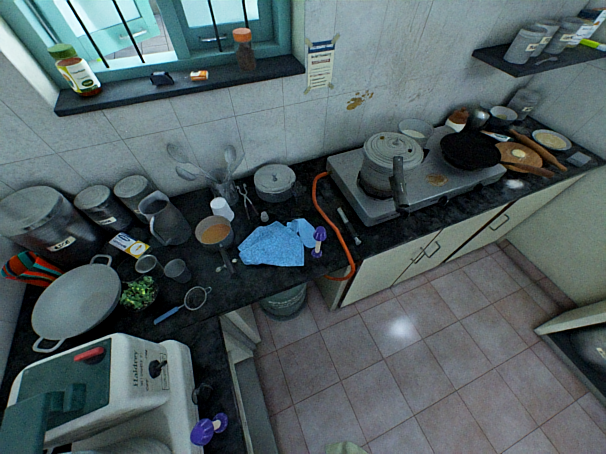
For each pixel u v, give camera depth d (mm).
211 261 878
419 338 1511
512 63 984
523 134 1347
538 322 1571
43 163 766
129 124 774
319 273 854
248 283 831
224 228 936
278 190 997
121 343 462
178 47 766
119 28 804
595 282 1420
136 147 838
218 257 888
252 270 859
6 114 642
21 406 345
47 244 753
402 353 1461
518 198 1088
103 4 755
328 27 777
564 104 1297
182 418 541
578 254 1453
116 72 756
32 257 751
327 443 1223
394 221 989
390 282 1532
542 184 1119
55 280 753
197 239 844
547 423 1274
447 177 1018
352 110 1072
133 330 740
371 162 816
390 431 1251
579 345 1361
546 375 1400
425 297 1663
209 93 793
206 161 988
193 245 917
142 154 865
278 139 1040
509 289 1700
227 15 805
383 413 1294
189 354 674
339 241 932
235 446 588
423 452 1205
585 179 1319
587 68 1181
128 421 537
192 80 772
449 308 1620
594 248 1376
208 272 853
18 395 407
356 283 1209
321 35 787
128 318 761
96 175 860
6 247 798
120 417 466
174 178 992
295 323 1558
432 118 1324
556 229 1516
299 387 1359
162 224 809
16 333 733
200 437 471
